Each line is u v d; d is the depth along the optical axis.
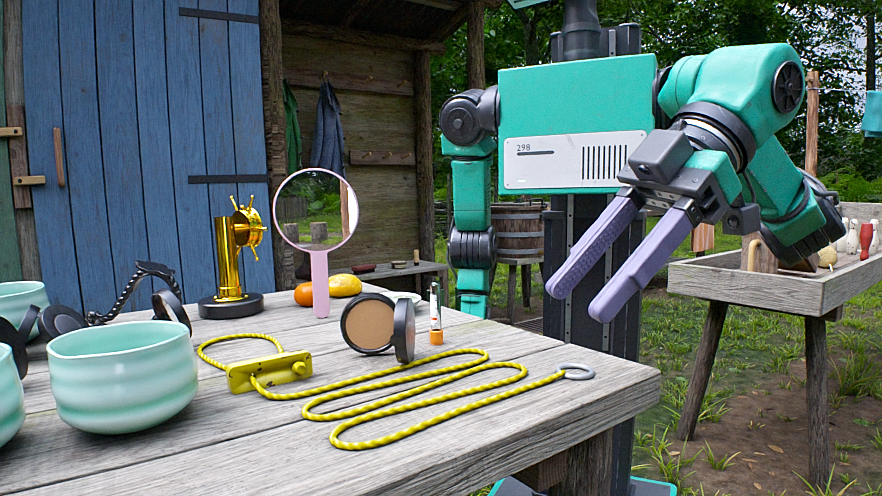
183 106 2.019
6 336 0.482
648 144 0.373
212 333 0.700
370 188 3.355
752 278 1.365
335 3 2.878
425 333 0.676
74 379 0.357
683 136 0.357
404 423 0.416
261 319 0.774
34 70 1.693
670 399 2.166
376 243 3.431
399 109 3.410
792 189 0.513
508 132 0.844
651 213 4.043
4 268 1.719
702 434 1.840
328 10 2.943
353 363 0.565
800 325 3.076
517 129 0.836
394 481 0.337
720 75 0.386
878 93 3.405
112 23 1.821
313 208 0.745
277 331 0.710
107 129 1.868
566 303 1.023
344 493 0.320
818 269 1.759
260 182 2.242
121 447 0.376
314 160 2.940
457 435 0.394
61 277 1.836
